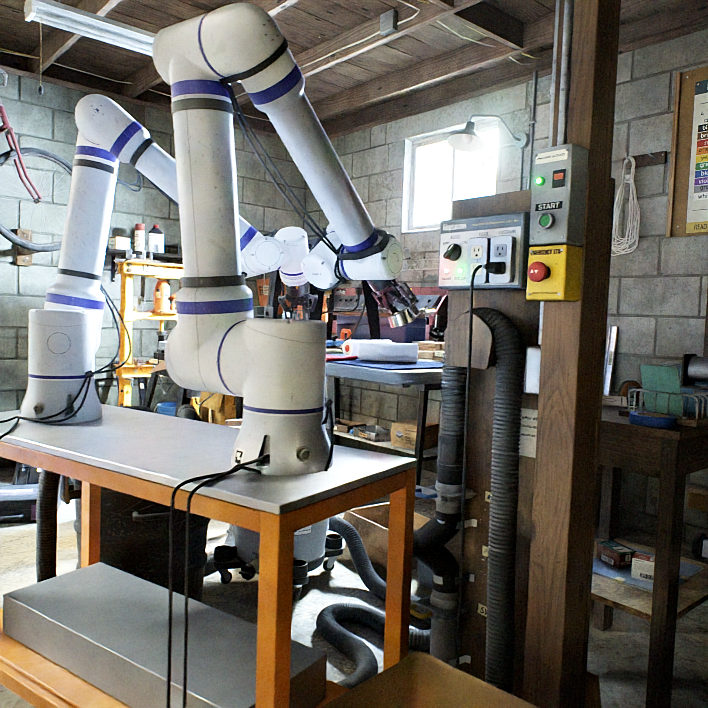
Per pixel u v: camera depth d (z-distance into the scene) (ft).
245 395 4.062
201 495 3.609
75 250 5.966
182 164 4.185
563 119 4.186
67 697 4.532
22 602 5.231
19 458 4.678
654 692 5.411
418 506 11.902
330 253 5.227
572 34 4.172
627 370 11.130
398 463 4.304
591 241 4.264
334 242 5.284
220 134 4.171
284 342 3.897
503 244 4.713
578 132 4.239
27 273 13.637
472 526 5.316
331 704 2.950
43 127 13.649
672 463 5.280
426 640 6.661
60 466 4.384
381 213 15.775
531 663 4.555
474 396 5.286
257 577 8.457
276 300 10.110
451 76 14.052
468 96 13.718
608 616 7.365
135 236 14.729
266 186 17.297
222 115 4.171
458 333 4.965
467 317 4.896
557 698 4.401
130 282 13.181
